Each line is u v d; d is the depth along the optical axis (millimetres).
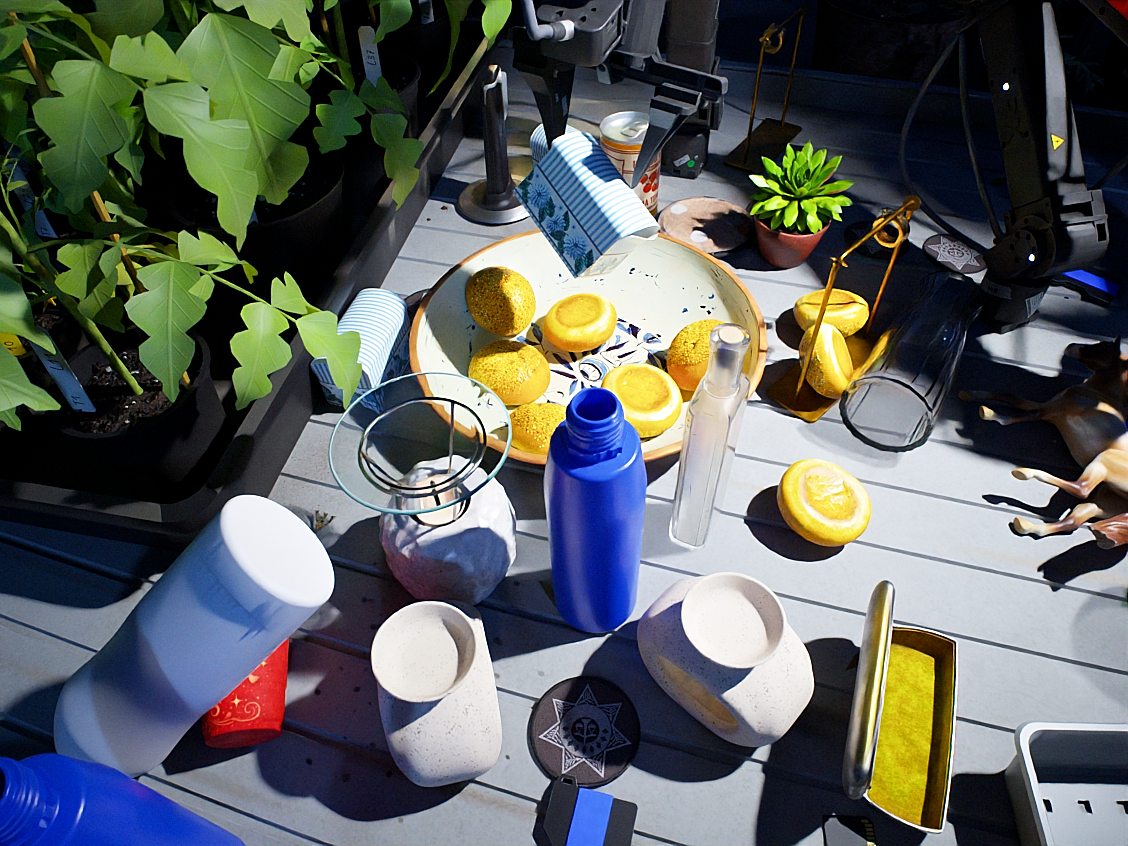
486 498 528
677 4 754
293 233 661
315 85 876
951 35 2187
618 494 411
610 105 1088
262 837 453
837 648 527
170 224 910
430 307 697
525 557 585
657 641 466
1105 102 2406
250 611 377
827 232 862
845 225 871
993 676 508
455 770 433
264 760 485
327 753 488
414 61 852
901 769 464
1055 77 637
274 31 562
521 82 1150
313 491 633
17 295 317
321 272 718
